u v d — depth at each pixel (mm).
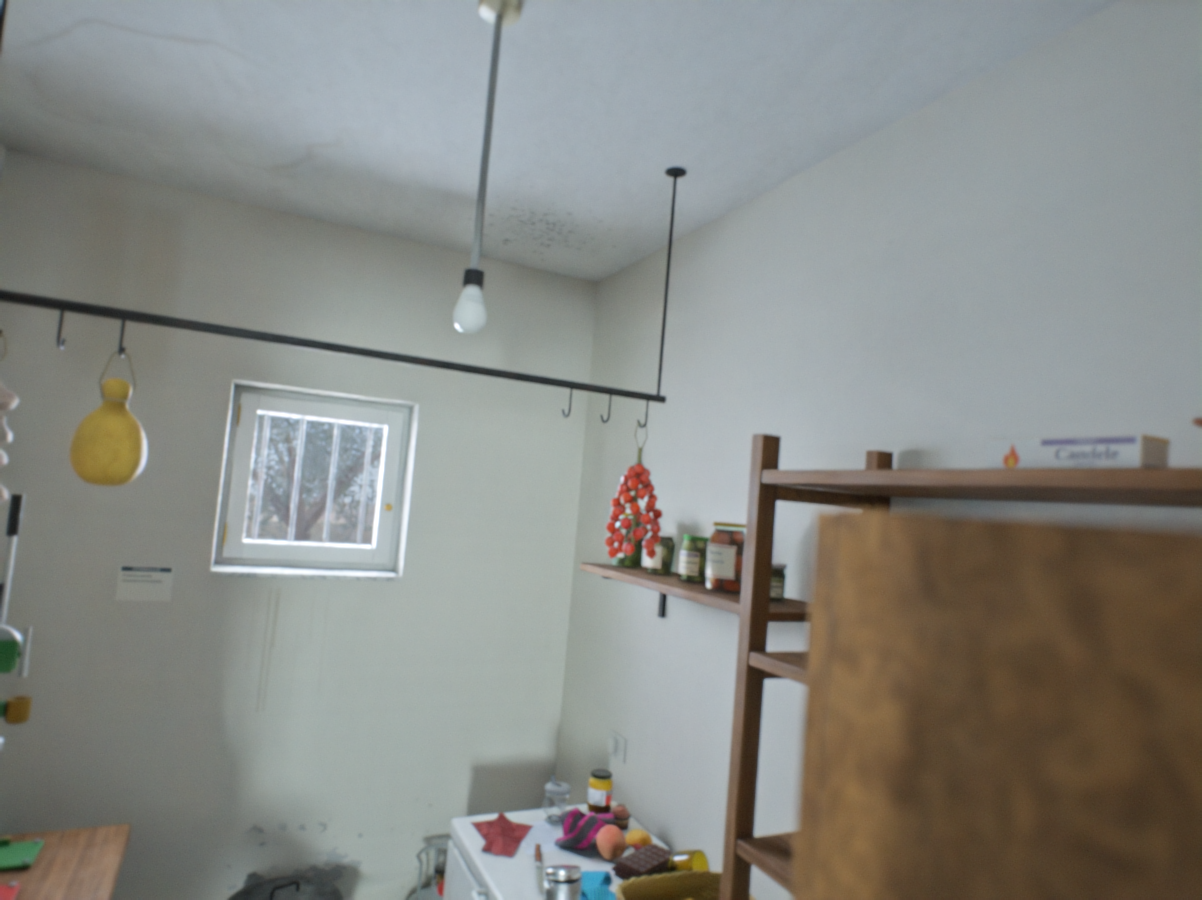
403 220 2549
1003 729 330
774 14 1348
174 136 2051
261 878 2481
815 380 1821
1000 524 342
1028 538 329
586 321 3046
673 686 2247
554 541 2963
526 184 2171
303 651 2555
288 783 2525
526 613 2905
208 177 2318
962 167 1495
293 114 1870
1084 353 1237
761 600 1401
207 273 2456
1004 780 328
